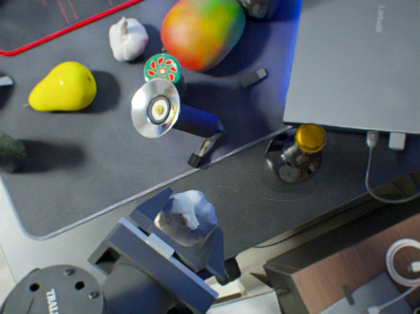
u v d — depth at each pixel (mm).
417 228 779
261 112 764
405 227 780
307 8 753
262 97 768
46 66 776
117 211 745
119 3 787
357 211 1482
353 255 773
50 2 788
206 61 716
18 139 759
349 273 769
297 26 785
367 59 711
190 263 426
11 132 760
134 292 407
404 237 777
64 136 759
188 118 658
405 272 769
